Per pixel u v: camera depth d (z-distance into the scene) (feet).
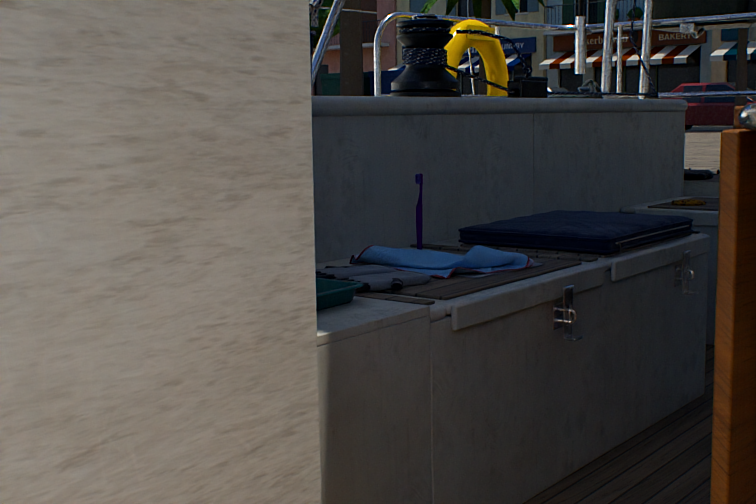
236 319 3.334
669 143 11.641
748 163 3.351
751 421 3.568
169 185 3.072
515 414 5.986
